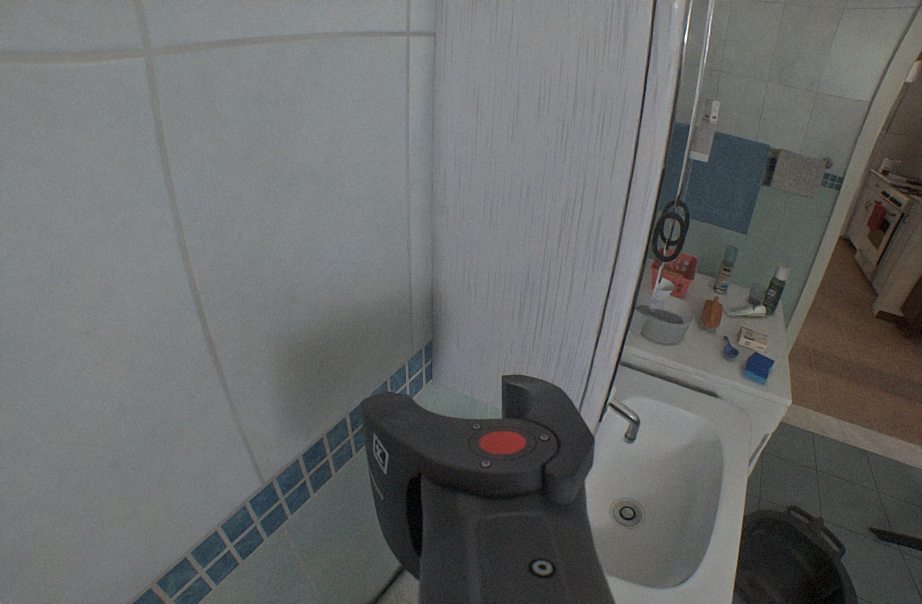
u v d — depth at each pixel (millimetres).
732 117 1636
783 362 1118
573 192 343
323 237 309
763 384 1034
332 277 329
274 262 276
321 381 351
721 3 1453
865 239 3679
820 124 1453
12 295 145
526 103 330
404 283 417
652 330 1192
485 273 420
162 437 228
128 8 151
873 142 1367
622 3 261
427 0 317
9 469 158
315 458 370
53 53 136
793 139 1535
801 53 1384
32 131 137
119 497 207
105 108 157
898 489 1627
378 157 333
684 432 976
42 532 175
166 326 217
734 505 733
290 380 319
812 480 1696
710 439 917
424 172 392
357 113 299
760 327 1269
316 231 301
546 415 194
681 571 711
